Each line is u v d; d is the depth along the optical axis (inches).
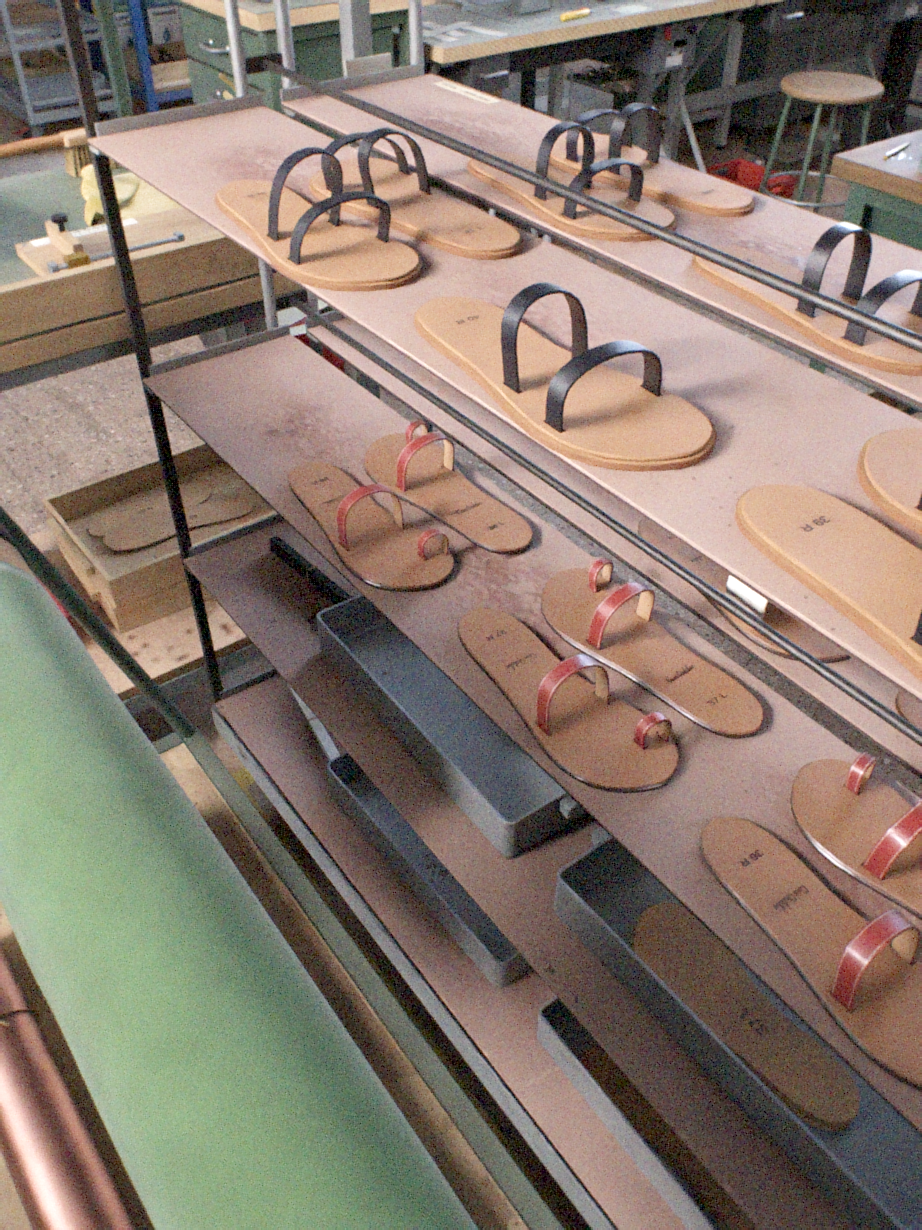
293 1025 15.49
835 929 27.23
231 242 53.36
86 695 20.79
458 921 50.61
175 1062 14.93
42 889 17.55
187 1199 13.98
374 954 62.10
